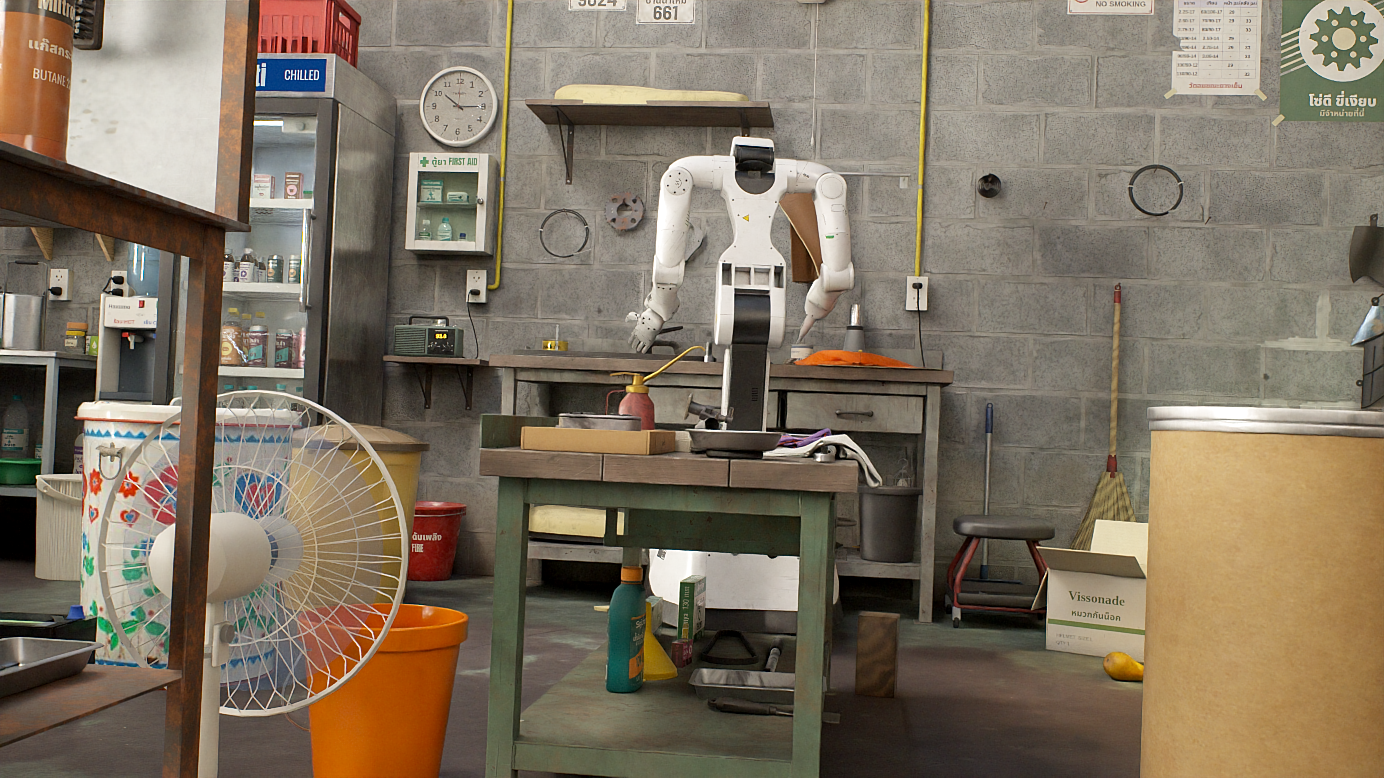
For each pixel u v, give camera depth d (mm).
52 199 1115
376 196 4636
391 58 4874
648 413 2609
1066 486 4527
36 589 3957
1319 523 1799
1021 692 2995
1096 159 4552
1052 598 3620
